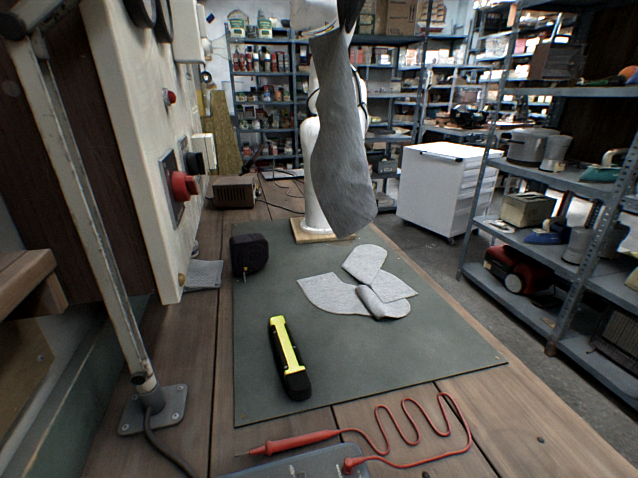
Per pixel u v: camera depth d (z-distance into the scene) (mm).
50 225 330
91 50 270
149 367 390
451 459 367
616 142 1668
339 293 656
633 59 1559
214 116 1888
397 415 417
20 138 292
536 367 1601
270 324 555
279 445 370
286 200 1228
